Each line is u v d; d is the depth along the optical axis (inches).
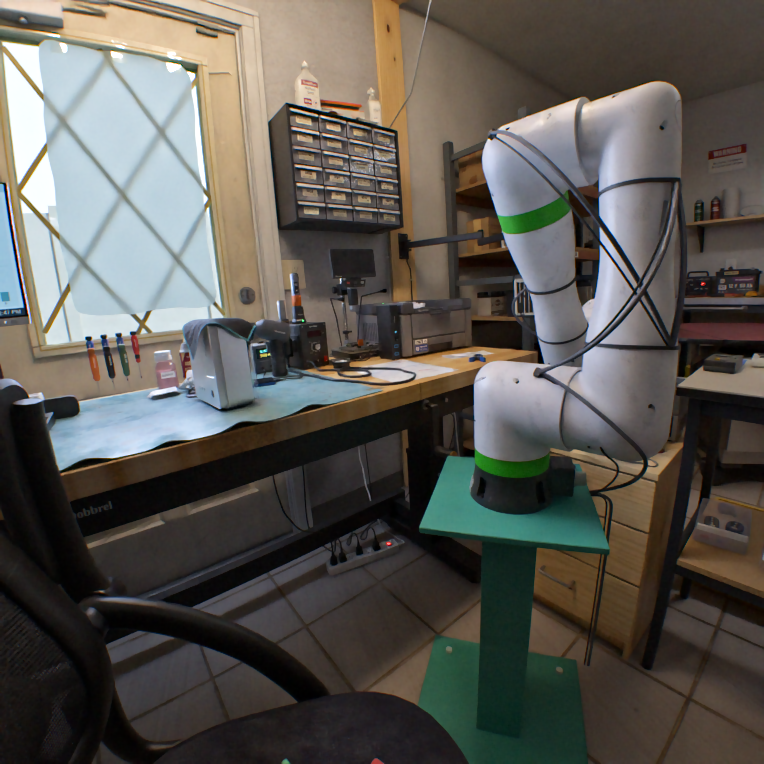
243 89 50.85
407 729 16.85
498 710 30.25
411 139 69.73
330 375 42.82
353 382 37.75
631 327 18.26
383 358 52.05
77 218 42.10
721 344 61.07
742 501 61.30
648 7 63.98
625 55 80.83
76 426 28.78
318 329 47.88
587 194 75.43
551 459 26.39
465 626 43.90
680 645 37.16
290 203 51.76
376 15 60.70
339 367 46.26
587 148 19.18
